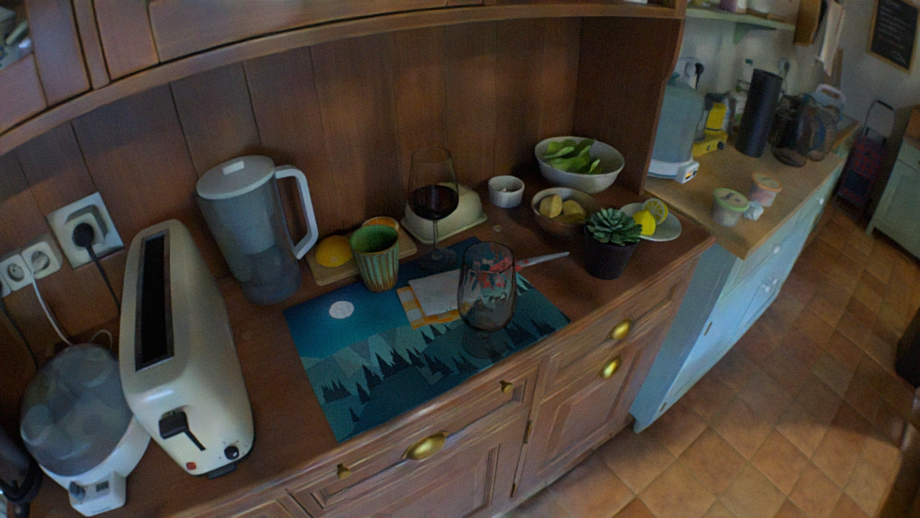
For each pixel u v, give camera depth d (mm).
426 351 646
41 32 246
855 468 1103
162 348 498
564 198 922
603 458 1355
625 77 910
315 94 720
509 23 850
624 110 951
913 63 1779
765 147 1311
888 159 2318
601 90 988
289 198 801
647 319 917
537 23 886
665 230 878
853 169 2443
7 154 434
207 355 446
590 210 887
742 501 1141
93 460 429
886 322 1684
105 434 467
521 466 999
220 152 677
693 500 1183
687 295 1033
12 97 254
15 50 306
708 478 1237
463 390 597
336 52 698
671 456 1330
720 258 909
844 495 1030
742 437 1343
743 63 1577
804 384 1485
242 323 697
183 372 396
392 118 833
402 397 580
